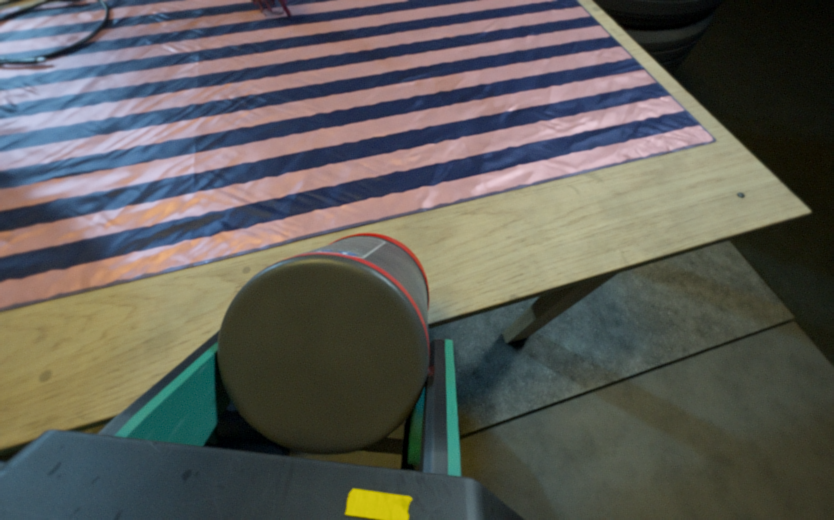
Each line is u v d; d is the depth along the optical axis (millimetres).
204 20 477
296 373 106
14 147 352
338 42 457
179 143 360
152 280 284
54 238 300
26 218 310
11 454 536
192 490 58
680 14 818
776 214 331
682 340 1072
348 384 106
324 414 108
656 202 335
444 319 274
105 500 55
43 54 423
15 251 293
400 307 102
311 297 102
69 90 398
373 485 61
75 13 478
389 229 313
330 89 409
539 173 350
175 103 391
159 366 250
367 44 456
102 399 239
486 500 63
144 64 425
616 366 1028
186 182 334
